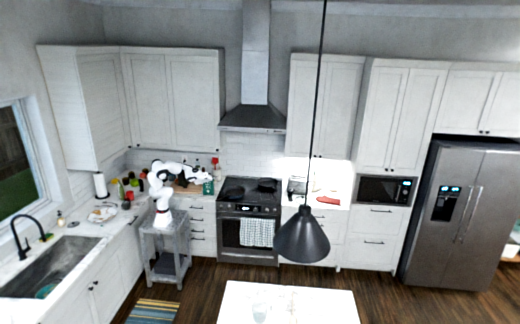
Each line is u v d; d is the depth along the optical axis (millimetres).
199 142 3368
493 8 2884
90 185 3206
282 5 3033
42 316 1889
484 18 2974
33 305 1946
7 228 2395
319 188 3547
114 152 3094
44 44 2512
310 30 3136
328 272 3537
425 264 3158
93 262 2398
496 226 2920
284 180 3800
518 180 2725
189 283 3299
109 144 2995
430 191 2837
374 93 2736
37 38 2443
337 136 3216
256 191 3485
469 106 2721
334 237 3376
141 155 3841
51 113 2622
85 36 3001
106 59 2846
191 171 2996
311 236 1264
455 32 3037
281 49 3231
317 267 3610
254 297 2058
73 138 2708
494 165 2689
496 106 2696
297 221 1283
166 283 3286
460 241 3017
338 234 3357
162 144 3410
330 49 3192
